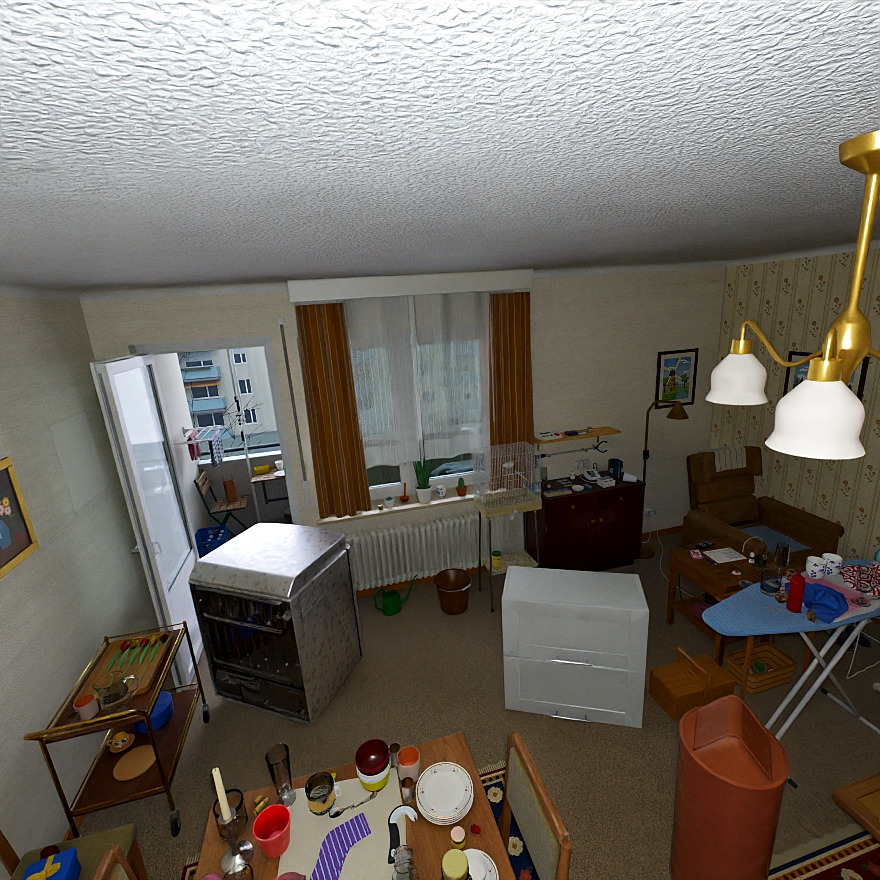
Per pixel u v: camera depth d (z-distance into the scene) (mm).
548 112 644
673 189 1170
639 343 4099
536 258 2734
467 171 896
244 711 2912
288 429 3520
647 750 2491
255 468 5149
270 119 607
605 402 4159
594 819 2178
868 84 624
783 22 464
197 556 3618
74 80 483
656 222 1682
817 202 1496
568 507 3841
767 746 1672
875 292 3059
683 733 1751
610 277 3877
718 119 713
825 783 2269
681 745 1751
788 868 1943
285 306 3306
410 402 3930
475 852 1340
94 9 379
